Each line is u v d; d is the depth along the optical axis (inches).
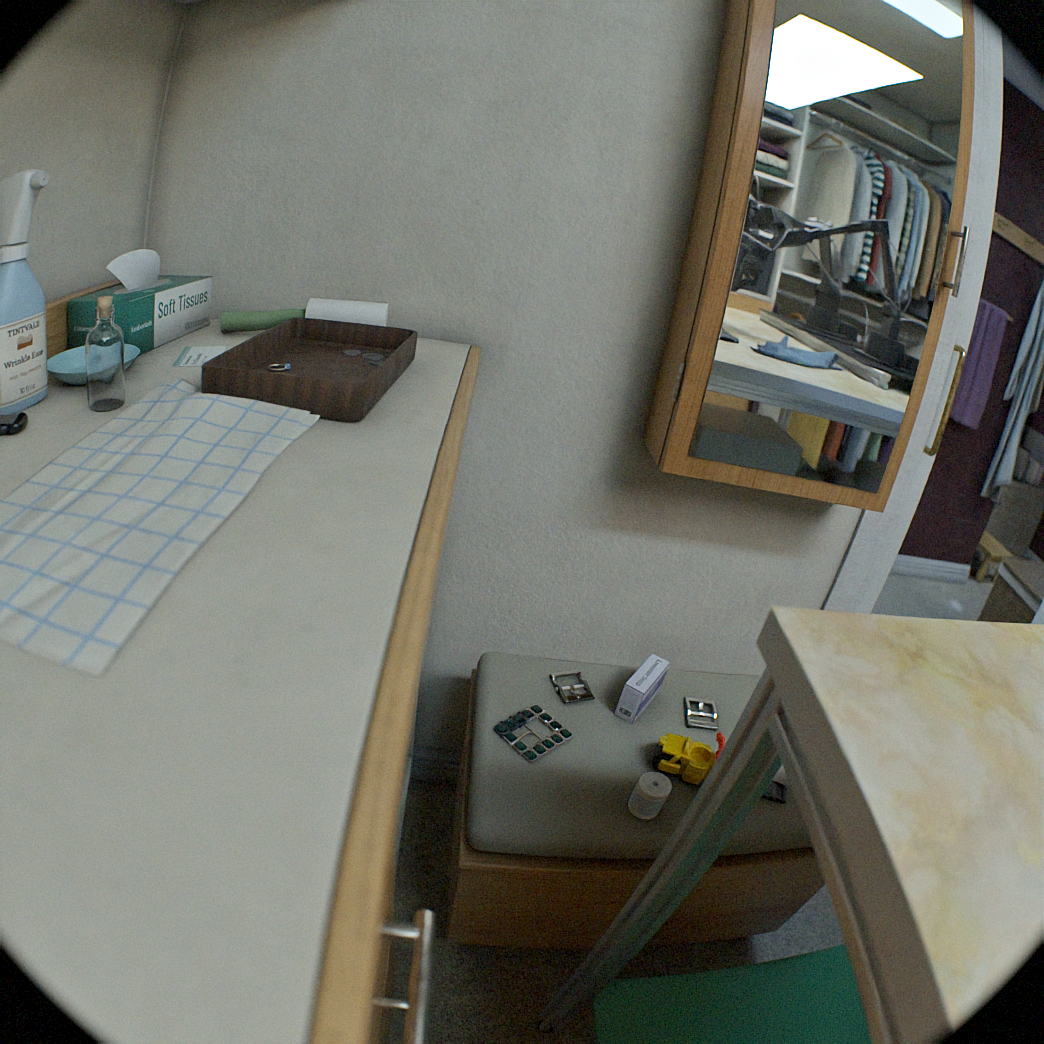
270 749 8.22
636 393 34.67
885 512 37.63
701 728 34.11
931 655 13.83
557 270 31.54
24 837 5.20
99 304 16.43
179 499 13.75
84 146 20.09
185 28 23.21
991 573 104.23
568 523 38.34
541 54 25.89
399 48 25.49
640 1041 22.65
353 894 6.41
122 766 7.03
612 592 40.67
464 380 26.34
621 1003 25.02
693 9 24.15
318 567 12.62
